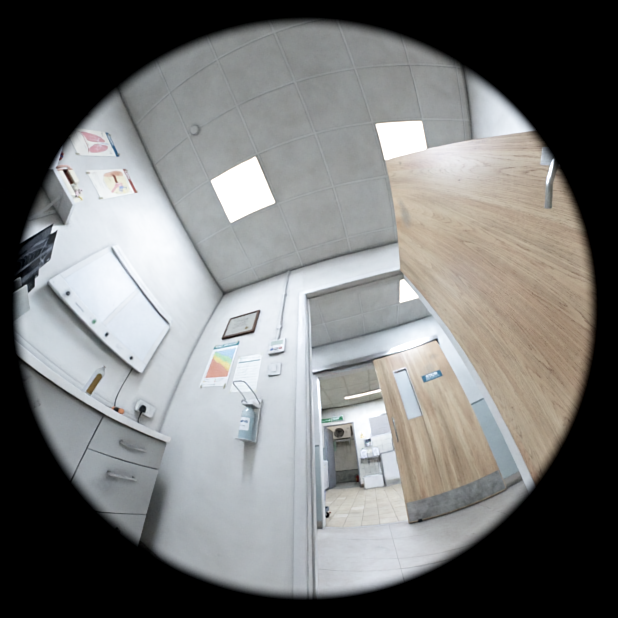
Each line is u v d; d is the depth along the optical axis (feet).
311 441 2.214
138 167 3.047
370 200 5.053
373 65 1.956
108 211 2.360
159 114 2.493
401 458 4.068
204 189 4.618
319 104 3.001
